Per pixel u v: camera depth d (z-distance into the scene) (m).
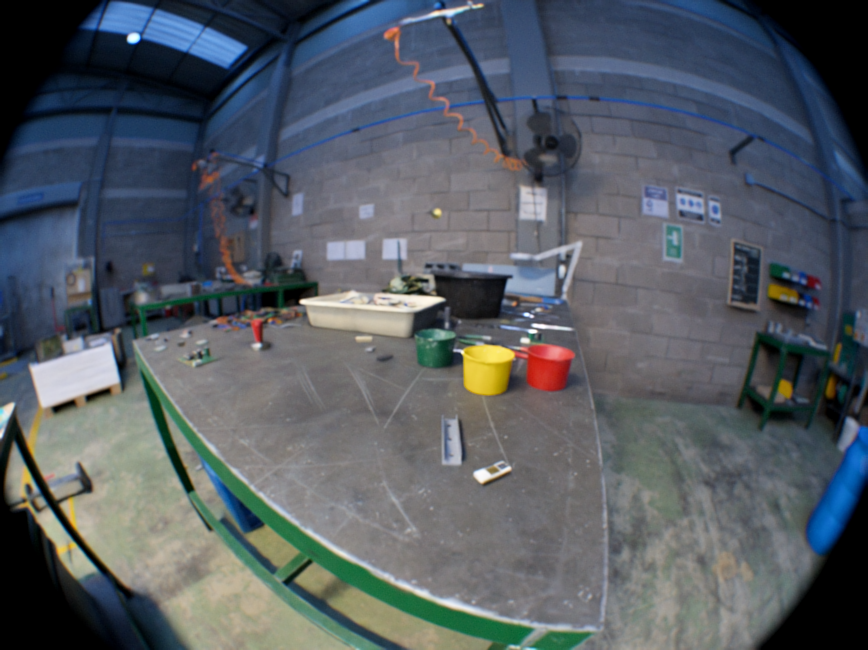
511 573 0.141
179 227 5.246
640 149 1.734
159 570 0.420
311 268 3.567
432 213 2.704
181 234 5.351
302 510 0.191
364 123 2.842
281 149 3.536
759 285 1.371
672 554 0.617
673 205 1.720
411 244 2.876
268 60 3.341
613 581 0.612
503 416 0.369
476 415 0.373
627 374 2.178
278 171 3.614
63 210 1.866
